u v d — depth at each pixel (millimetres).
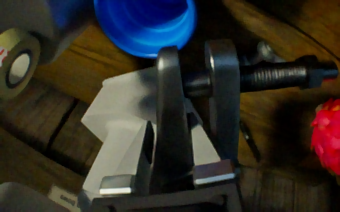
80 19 154
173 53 111
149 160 132
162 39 171
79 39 278
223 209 70
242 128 311
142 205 80
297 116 269
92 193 202
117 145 242
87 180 221
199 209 69
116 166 224
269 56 193
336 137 179
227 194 76
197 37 228
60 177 297
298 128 286
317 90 224
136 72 292
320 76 110
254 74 117
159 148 136
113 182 99
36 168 291
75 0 137
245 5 182
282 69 115
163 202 80
